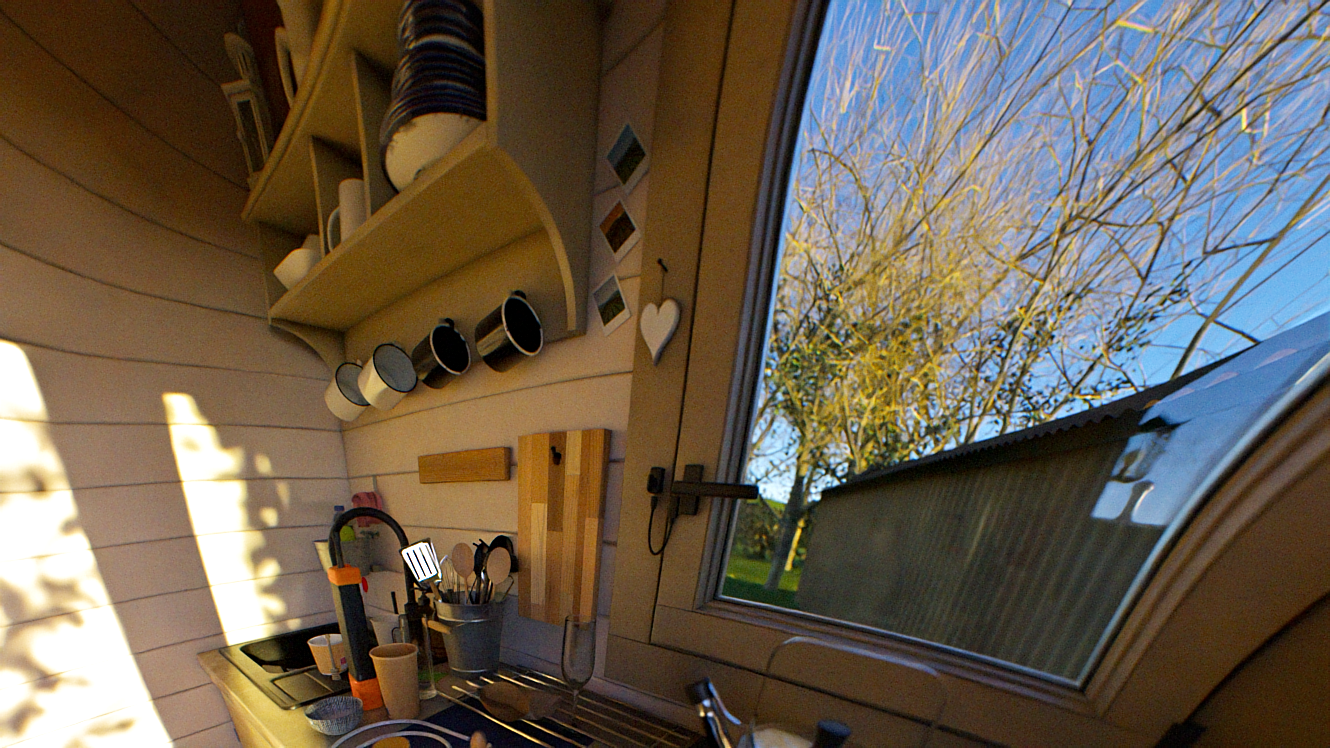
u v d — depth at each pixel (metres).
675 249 0.483
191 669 1.105
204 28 0.646
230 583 1.110
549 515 0.797
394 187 0.506
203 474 0.951
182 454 0.897
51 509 0.738
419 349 0.734
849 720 0.605
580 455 0.704
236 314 0.846
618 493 0.717
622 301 0.570
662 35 0.396
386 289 0.766
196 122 0.666
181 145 0.663
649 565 0.717
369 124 0.490
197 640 1.093
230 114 0.691
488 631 0.920
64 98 0.579
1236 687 0.321
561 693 0.935
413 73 0.385
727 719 0.757
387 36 0.439
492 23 0.345
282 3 0.495
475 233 0.584
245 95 0.618
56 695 0.864
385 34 0.438
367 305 0.834
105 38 0.590
